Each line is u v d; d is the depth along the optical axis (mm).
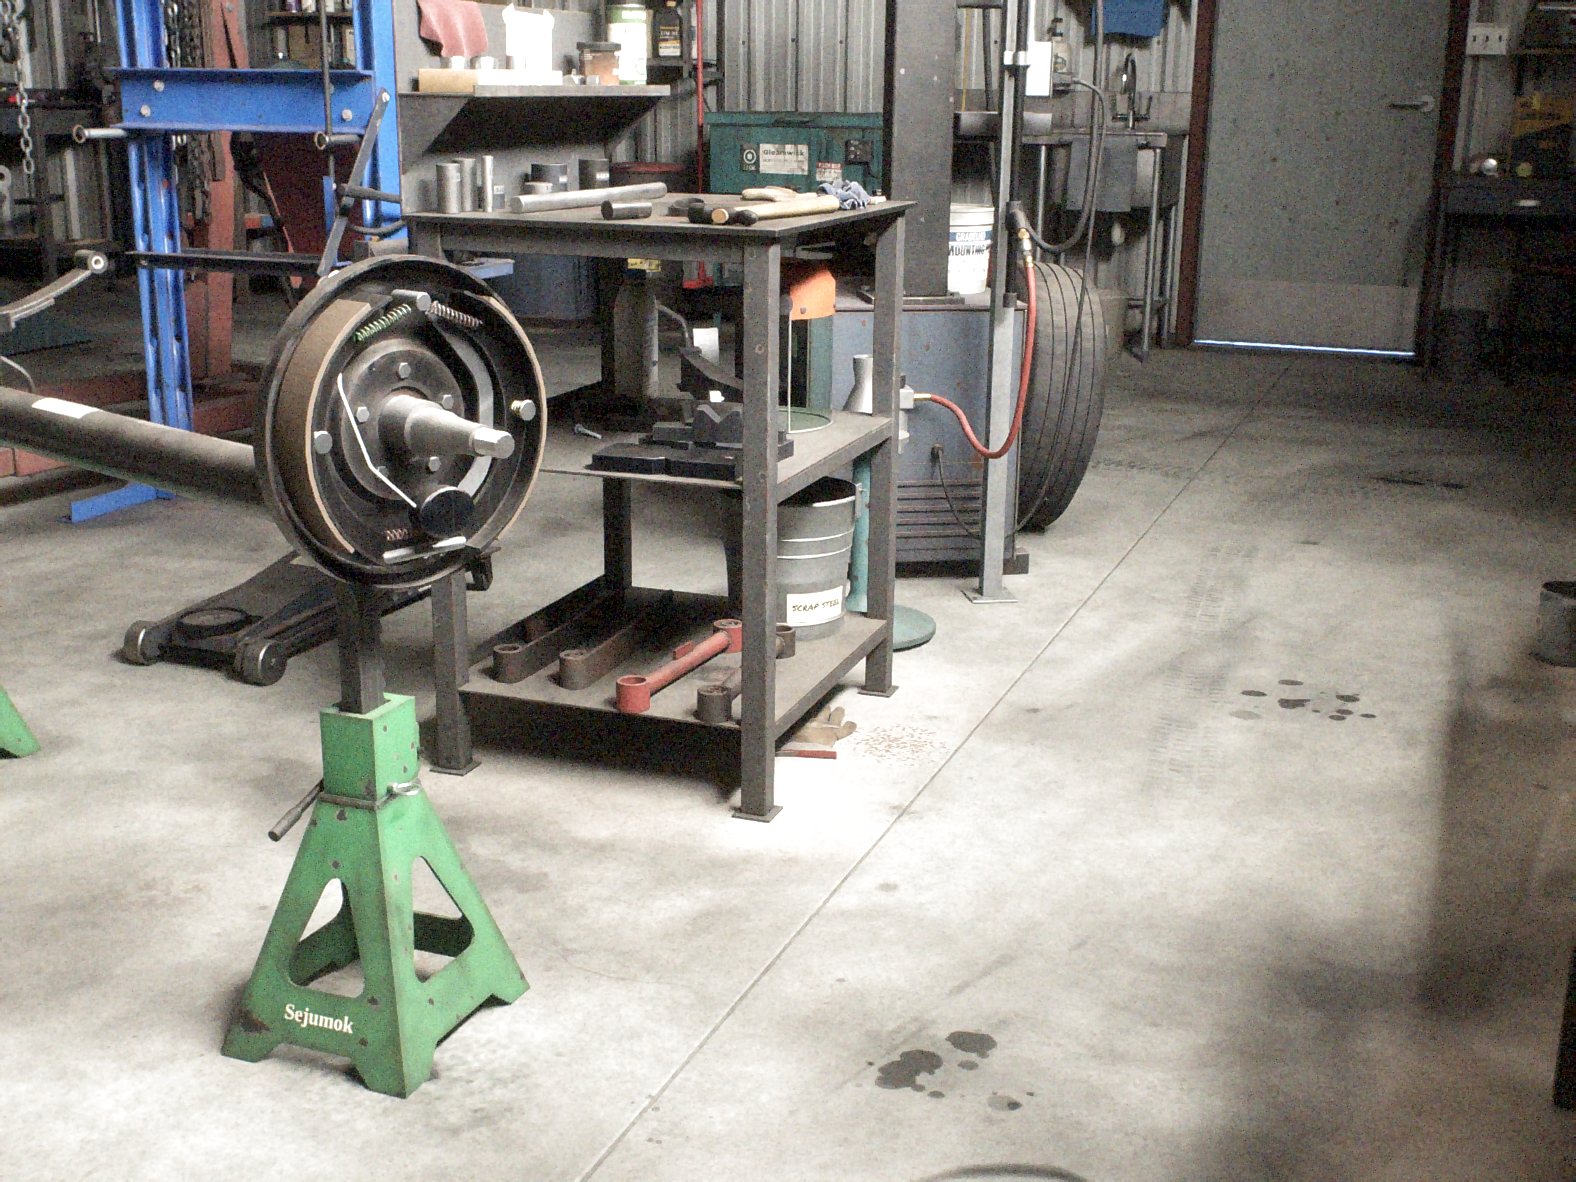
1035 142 7125
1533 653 3519
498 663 2849
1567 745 3049
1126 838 2649
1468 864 2575
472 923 2106
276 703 3173
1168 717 3159
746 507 2582
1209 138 7528
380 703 2012
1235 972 2252
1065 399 3804
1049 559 4201
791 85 8039
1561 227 6983
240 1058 2022
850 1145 1875
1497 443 5651
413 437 1820
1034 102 7603
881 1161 1848
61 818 2672
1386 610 3825
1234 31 7405
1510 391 6631
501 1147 1864
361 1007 1974
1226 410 6167
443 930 2185
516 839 2619
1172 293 7662
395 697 2035
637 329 3164
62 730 3029
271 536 4320
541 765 2902
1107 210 7019
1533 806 2787
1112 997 2187
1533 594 3961
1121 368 7055
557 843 2607
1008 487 3945
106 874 2487
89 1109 1923
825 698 3234
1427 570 4147
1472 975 2252
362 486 1838
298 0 8662
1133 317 7747
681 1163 1840
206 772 2855
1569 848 2634
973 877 2512
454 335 1869
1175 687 3318
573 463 2718
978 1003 2168
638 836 2634
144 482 2175
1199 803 2782
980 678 3354
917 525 3934
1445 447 5577
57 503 4624
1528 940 2347
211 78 4302
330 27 8744
